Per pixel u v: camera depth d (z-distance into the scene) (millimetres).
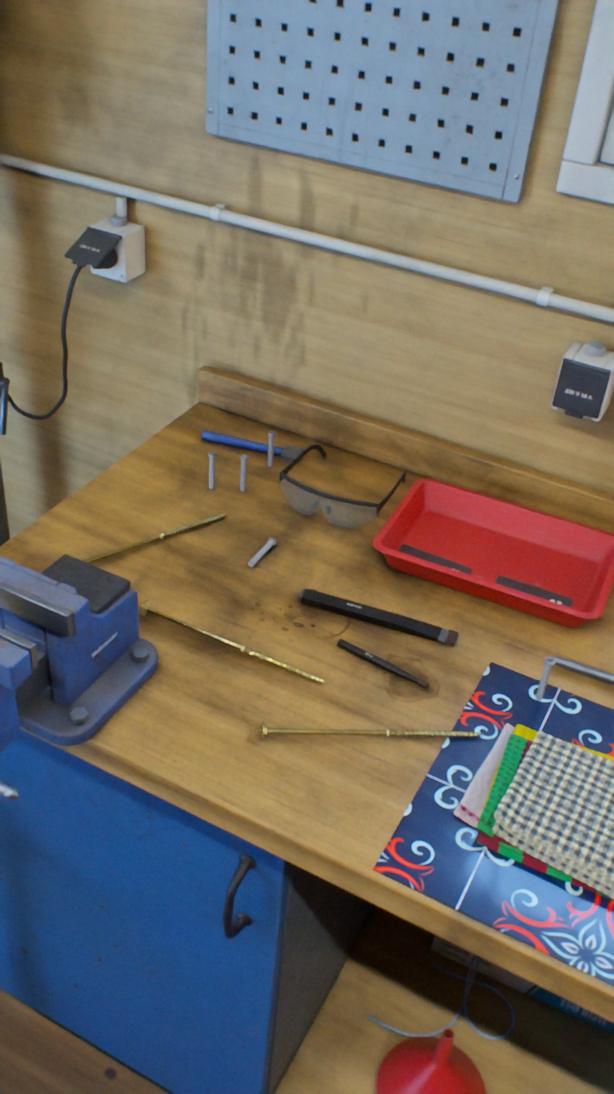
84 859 1303
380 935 1683
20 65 1528
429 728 1109
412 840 986
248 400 1607
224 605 1251
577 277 1293
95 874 1310
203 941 1265
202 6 1347
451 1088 1419
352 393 1545
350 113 1307
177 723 1088
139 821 1192
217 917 1219
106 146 1529
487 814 990
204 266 1555
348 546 1368
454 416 1481
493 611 1279
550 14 1141
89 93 1496
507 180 1256
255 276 1521
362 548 1367
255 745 1071
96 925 1382
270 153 1408
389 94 1271
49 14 1461
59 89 1517
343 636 1221
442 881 950
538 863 969
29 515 2067
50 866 1358
